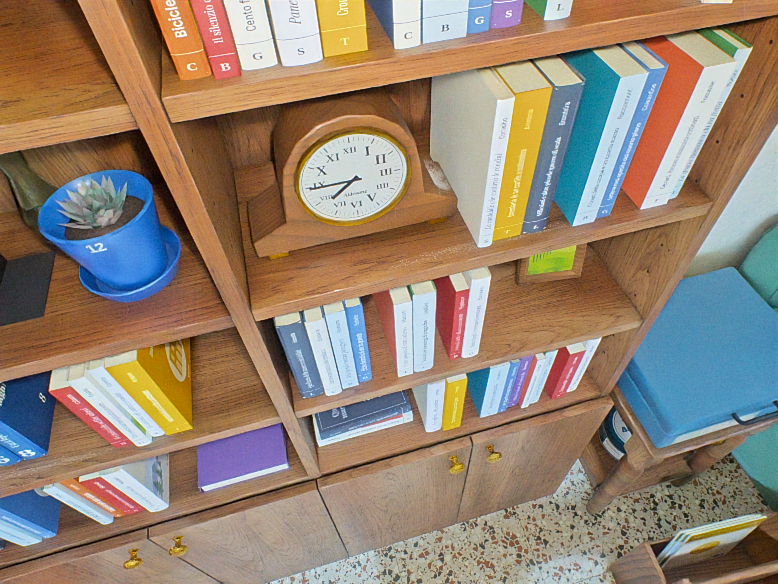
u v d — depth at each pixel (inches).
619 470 52.31
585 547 61.35
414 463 41.43
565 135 21.80
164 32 14.79
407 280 25.09
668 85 23.03
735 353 44.48
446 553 61.44
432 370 33.53
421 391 39.53
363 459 40.87
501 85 20.21
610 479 54.87
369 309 36.78
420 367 33.16
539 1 17.64
